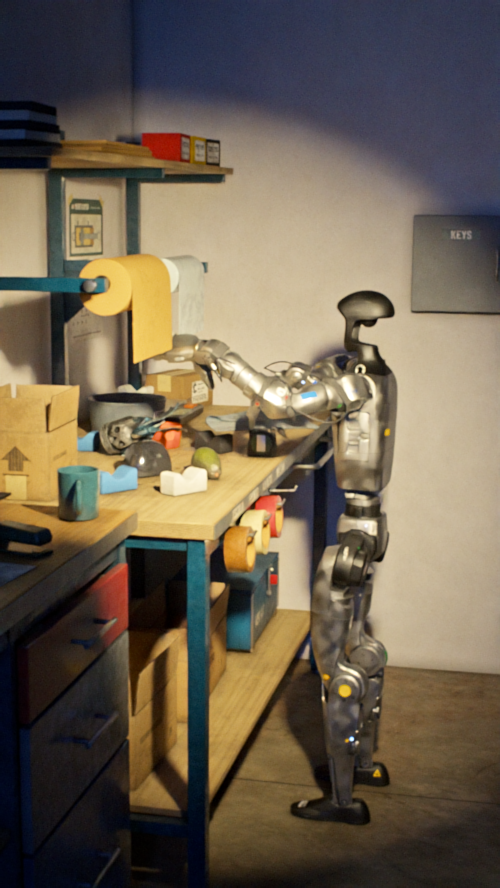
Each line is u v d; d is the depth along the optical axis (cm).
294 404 307.5
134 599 449.0
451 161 417.4
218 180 419.8
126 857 273.7
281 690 426.7
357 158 423.6
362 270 429.4
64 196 361.3
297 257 433.3
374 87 418.6
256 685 369.5
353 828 332.0
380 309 320.2
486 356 425.6
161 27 429.9
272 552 433.0
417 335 429.2
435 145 417.7
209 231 438.1
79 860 244.4
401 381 432.9
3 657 213.0
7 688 213.8
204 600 278.8
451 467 434.2
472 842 324.8
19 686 216.0
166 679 318.5
